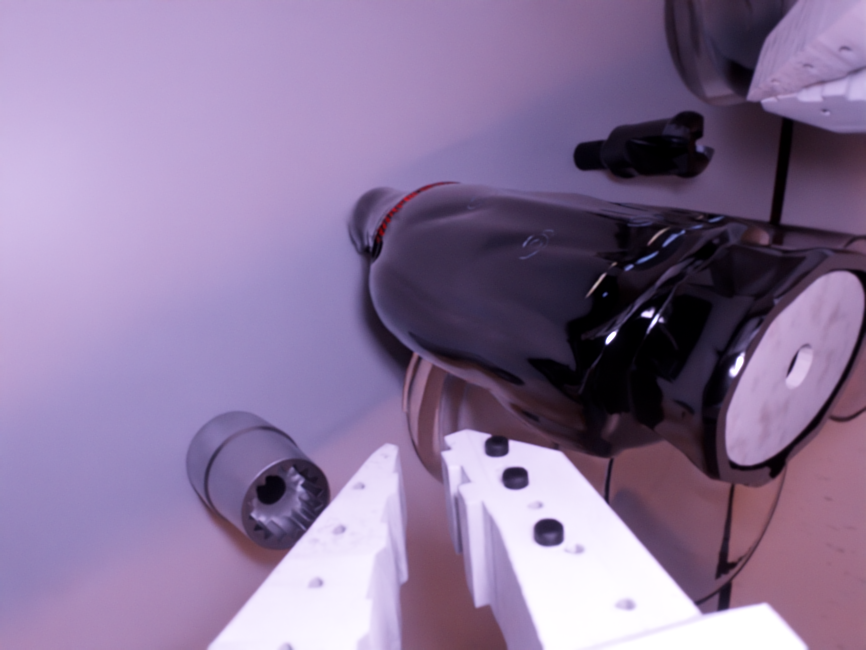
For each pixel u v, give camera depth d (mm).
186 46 197
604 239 137
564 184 285
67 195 184
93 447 195
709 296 118
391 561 89
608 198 300
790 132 661
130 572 205
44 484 189
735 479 120
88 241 189
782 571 367
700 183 335
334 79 223
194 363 209
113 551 201
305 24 216
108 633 203
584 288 128
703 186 337
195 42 198
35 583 191
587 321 124
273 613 75
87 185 187
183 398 208
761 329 108
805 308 118
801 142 371
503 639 295
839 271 122
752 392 115
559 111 279
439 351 158
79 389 192
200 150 202
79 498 195
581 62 283
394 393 250
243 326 216
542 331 131
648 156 251
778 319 113
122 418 199
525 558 78
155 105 194
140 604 208
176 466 209
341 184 229
